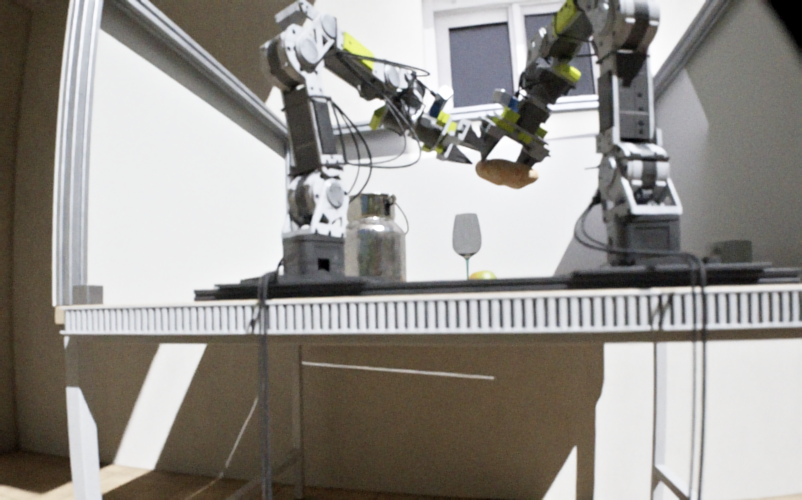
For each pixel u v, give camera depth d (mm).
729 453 1427
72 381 736
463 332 522
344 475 1769
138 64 932
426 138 919
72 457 737
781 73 681
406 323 544
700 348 1460
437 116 929
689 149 1134
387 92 855
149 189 976
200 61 1101
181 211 1087
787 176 720
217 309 613
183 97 1093
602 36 599
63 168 737
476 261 1537
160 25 940
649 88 586
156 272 996
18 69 2202
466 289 563
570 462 1564
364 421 1751
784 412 1378
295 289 627
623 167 579
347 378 1770
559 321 496
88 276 810
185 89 1100
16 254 2221
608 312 481
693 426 428
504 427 1623
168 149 1039
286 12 689
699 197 1099
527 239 1492
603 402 1540
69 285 726
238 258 1347
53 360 2145
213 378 1915
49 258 2157
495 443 1630
